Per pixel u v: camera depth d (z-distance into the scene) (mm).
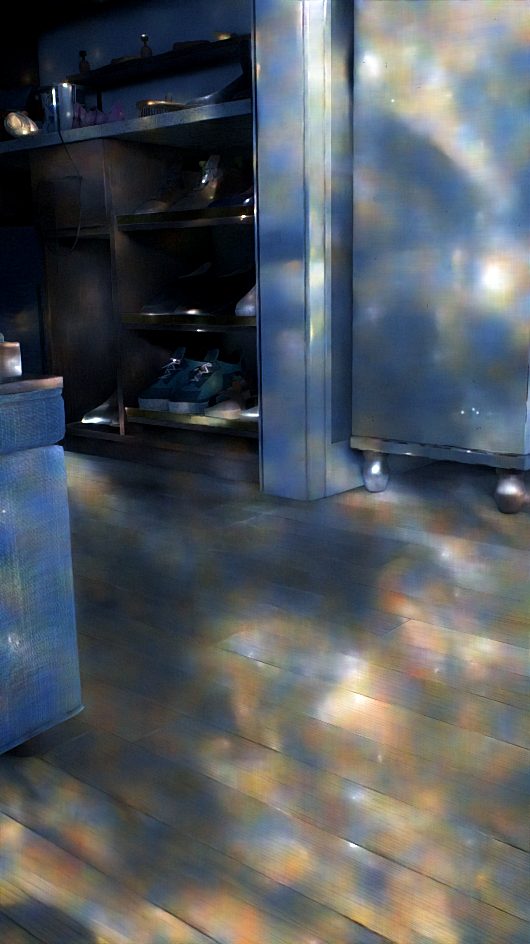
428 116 1839
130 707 1076
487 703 1072
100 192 2316
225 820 850
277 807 870
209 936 702
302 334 1961
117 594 1459
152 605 1408
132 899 744
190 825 843
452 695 1093
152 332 2483
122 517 1927
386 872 773
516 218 1761
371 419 2056
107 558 1647
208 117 2044
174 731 1018
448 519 1869
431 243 1884
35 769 944
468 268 1842
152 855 801
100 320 2709
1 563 869
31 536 894
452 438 1934
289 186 1914
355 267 2012
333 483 2086
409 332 1955
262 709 1066
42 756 969
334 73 1924
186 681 1143
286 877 769
